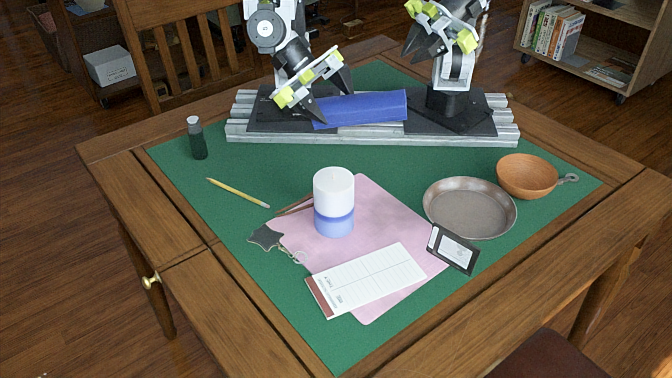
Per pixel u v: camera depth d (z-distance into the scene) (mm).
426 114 1185
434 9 850
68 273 1895
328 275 891
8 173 2338
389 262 912
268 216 1017
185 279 900
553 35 2813
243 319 836
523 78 2944
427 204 1019
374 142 1186
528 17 2884
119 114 2700
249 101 1284
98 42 3033
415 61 857
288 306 855
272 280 896
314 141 1191
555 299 860
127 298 1807
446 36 836
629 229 980
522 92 2829
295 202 1027
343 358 782
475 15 836
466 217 1001
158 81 2796
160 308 1563
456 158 1151
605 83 2665
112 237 2030
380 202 1039
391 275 890
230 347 798
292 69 861
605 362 1606
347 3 3790
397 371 765
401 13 3656
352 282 879
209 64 1725
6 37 3419
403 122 1179
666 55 2623
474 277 897
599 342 1659
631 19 2435
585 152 1163
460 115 1181
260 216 1017
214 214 1022
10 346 1668
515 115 1279
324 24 3514
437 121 1168
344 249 944
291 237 968
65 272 1899
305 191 1072
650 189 1066
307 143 1197
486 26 3478
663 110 2680
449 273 904
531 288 878
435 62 1125
